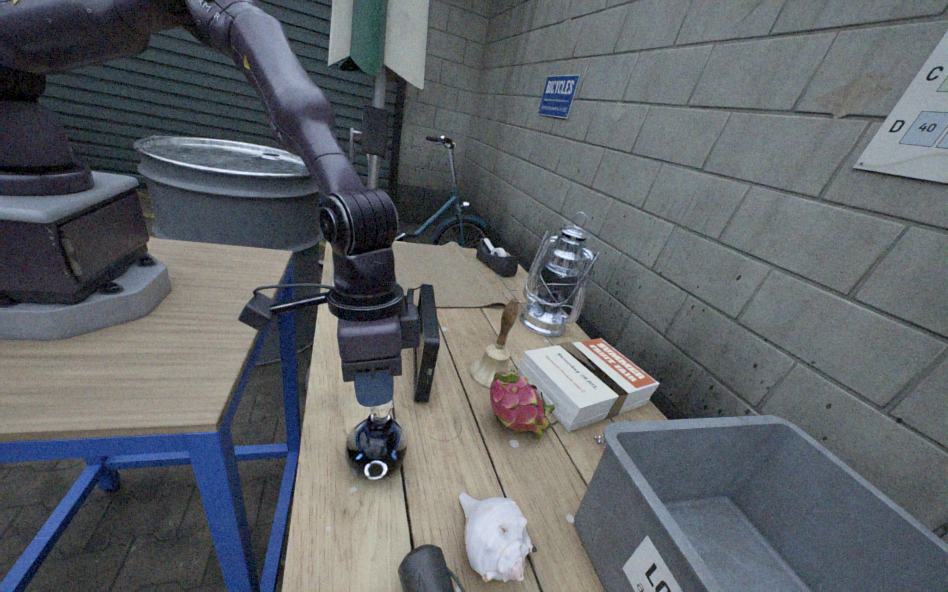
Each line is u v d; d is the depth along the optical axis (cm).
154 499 107.9
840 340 92.0
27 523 96.5
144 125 302.6
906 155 81.5
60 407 39.5
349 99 334.3
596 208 182.0
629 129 162.2
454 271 102.3
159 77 291.4
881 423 84.7
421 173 383.4
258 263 77.3
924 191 79.4
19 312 44.5
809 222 98.7
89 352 46.9
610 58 175.2
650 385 63.7
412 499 41.8
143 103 296.8
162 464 106.1
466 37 331.1
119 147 307.1
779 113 106.6
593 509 39.2
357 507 39.6
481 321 81.7
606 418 61.2
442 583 31.0
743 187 115.3
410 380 59.4
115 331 51.1
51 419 38.1
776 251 106.0
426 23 98.1
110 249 51.9
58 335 47.3
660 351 143.5
